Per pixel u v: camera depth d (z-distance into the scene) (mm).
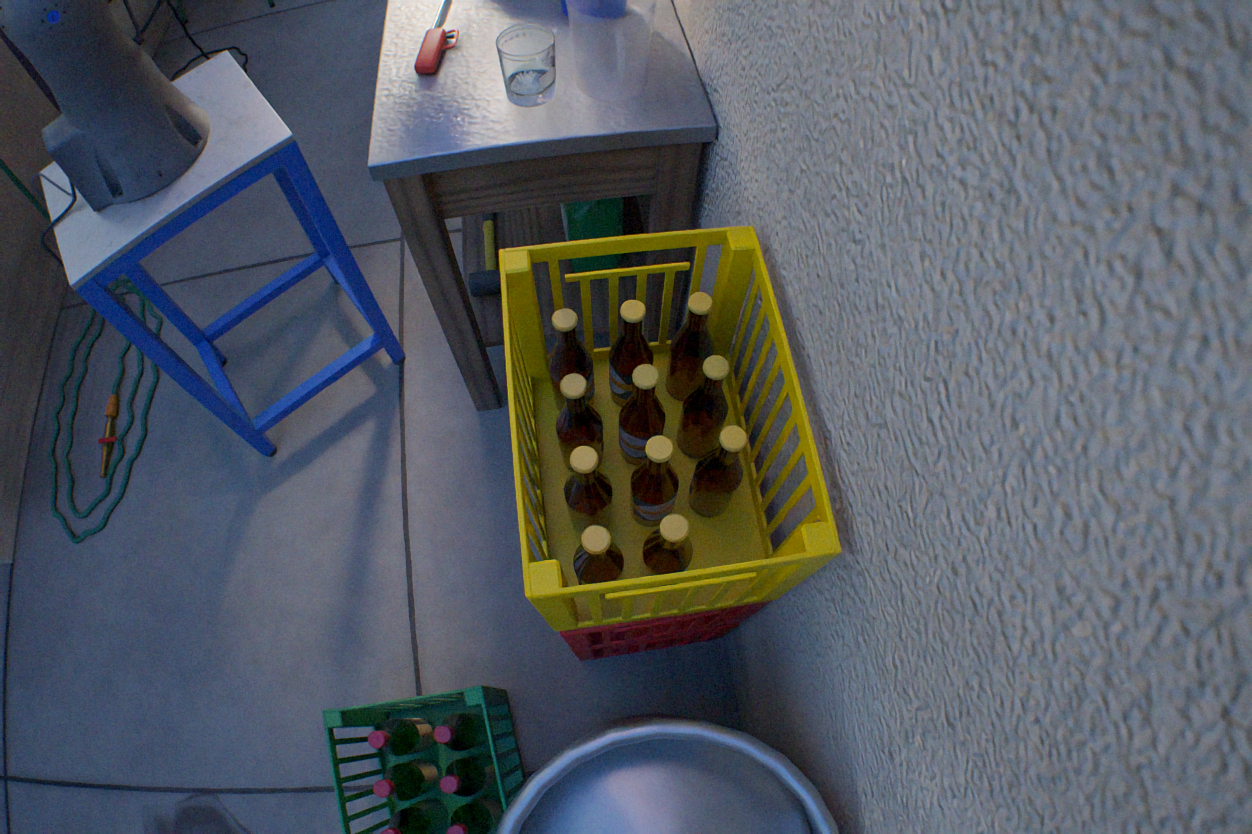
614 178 1055
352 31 2321
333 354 1723
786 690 986
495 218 1635
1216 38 186
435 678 1402
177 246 1875
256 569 1481
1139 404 273
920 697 538
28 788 1199
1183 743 245
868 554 630
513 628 1455
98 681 1337
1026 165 326
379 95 939
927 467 497
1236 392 215
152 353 1101
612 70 965
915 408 505
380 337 1574
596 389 1019
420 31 1009
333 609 1454
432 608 1466
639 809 727
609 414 1003
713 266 1107
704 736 716
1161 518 264
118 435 1607
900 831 588
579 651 1176
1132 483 283
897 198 479
